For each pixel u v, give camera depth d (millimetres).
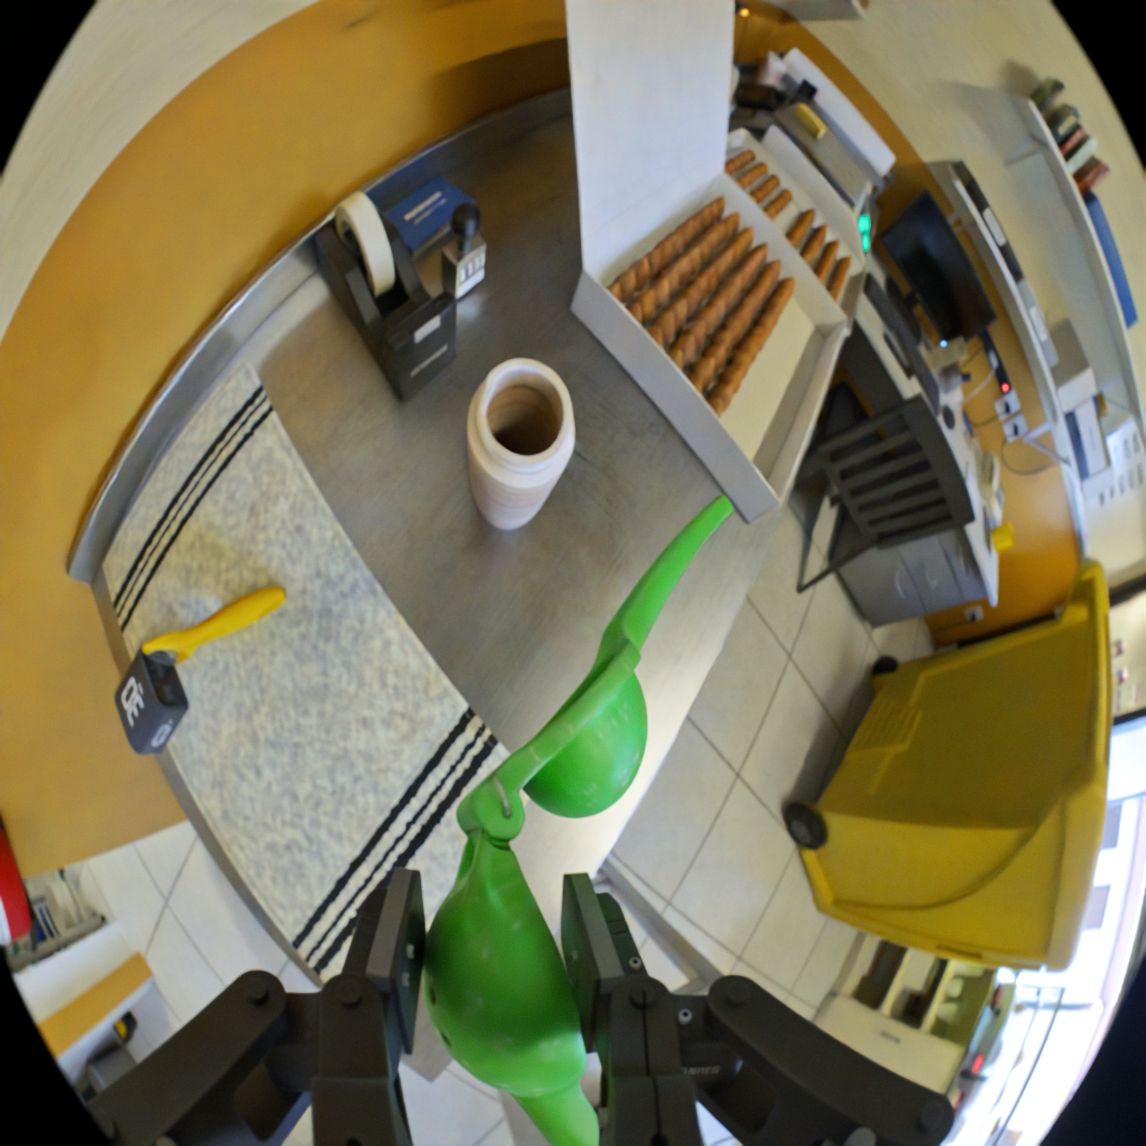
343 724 323
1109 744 266
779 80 780
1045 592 1068
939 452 781
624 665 124
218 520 315
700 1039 53
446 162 453
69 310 111
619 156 359
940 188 753
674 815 1281
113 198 107
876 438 1322
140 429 255
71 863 227
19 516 108
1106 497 573
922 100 598
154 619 272
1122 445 415
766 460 508
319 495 352
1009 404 934
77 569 210
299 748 306
